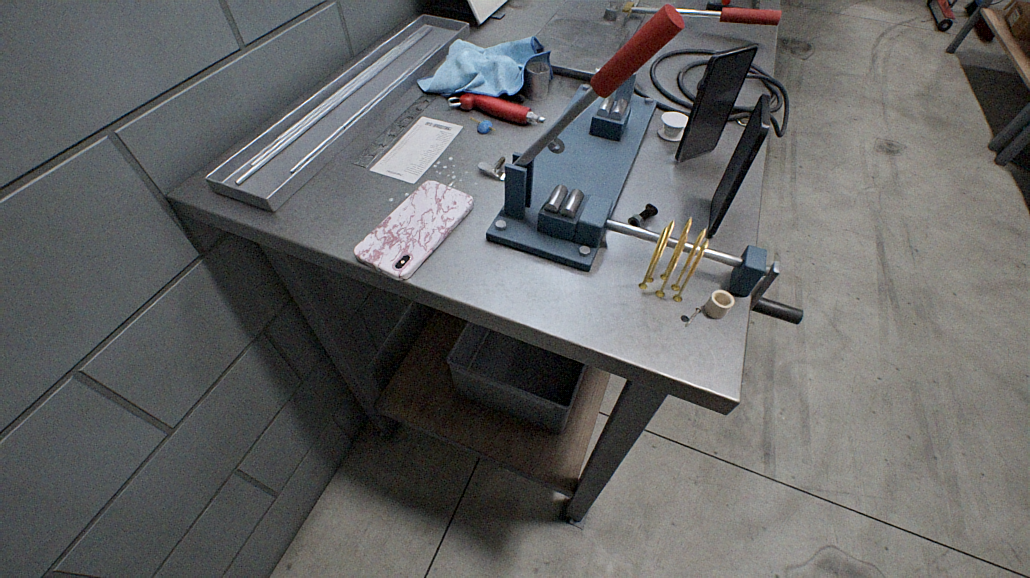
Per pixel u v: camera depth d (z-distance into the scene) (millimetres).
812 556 1115
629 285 479
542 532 1142
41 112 422
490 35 852
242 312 738
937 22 3221
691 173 600
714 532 1147
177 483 720
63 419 527
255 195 528
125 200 517
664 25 320
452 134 646
